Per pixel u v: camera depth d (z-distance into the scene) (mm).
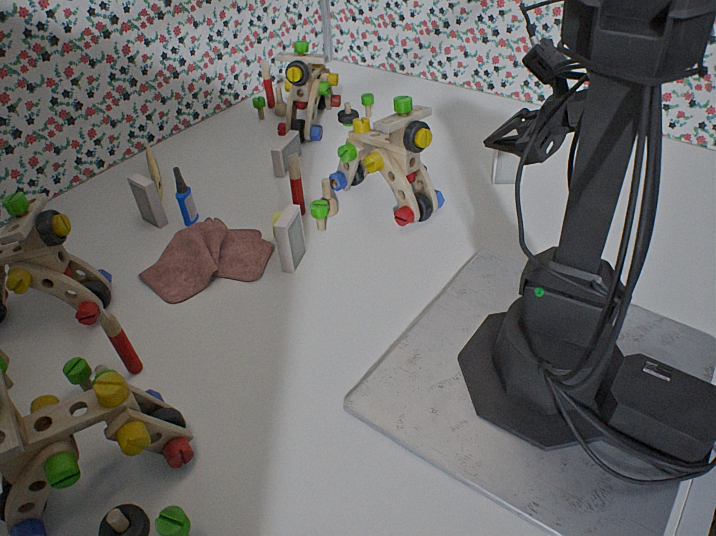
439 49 1324
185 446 558
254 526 521
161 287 807
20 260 689
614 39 321
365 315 742
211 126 1248
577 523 491
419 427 586
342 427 606
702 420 507
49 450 468
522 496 517
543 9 1109
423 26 1314
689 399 528
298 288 792
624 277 772
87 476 568
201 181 1051
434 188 983
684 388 538
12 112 912
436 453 561
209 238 844
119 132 1108
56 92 965
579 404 575
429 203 874
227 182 1041
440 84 1369
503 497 518
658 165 357
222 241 853
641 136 320
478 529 507
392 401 615
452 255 832
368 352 690
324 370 671
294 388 652
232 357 695
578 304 528
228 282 811
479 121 1190
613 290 343
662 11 313
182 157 1136
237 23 1249
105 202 1013
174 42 1132
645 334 669
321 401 635
